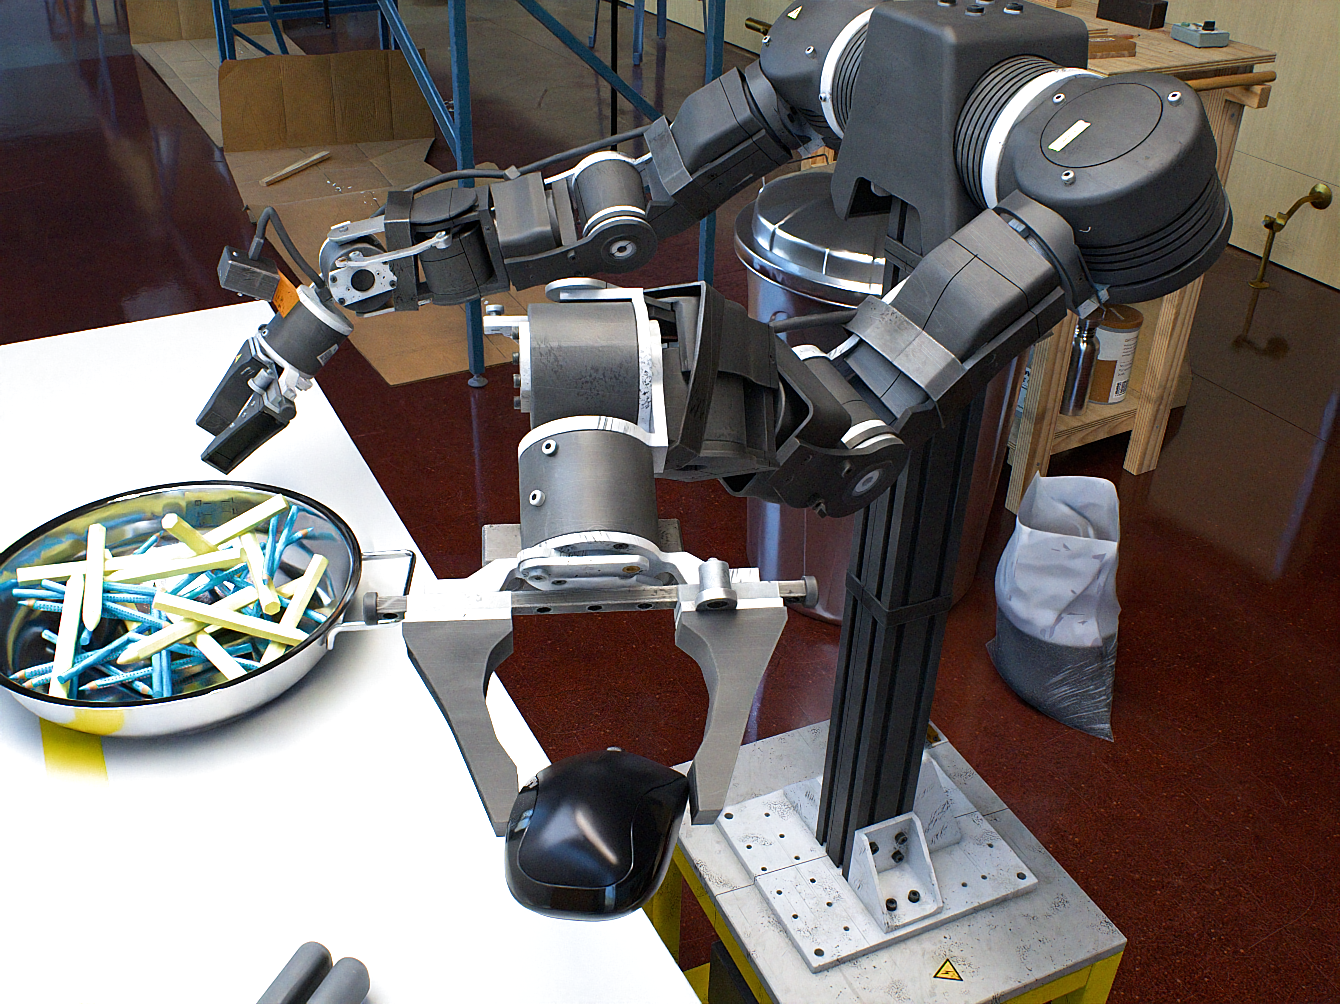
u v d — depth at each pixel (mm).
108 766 878
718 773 473
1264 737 2059
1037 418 2498
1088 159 680
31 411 1309
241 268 997
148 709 855
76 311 3375
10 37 6137
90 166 4421
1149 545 2533
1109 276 716
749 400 640
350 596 948
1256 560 2496
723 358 597
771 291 2028
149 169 4398
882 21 809
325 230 3863
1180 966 1674
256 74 4462
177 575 981
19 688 851
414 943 760
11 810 840
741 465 619
